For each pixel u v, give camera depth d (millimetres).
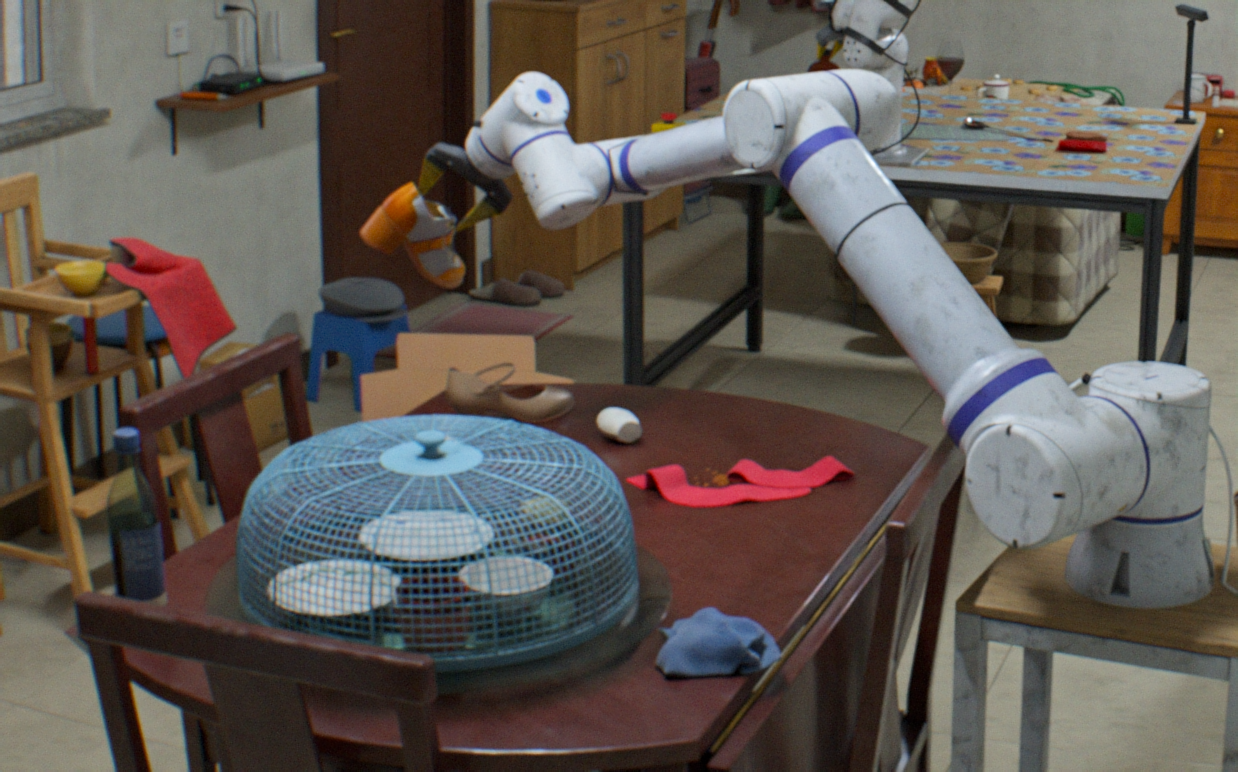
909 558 2601
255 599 2231
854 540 2782
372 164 6184
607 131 7065
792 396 5885
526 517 2444
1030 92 7015
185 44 4952
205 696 2125
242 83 4993
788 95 2655
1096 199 4938
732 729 2258
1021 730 2909
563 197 3028
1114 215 7201
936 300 2535
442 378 4800
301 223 5640
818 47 5414
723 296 6955
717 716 2219
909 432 5621
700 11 8453
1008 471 2426
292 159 5566
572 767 2103
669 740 2147
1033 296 6582
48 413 3804
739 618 2389
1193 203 6040
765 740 2293
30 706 3506
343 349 5463
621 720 2185
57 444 3813
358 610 2259
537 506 2290
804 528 2815
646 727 2173
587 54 6835
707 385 5939
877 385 6040
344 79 5968
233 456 2842
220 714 2013
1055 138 5488
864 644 2727
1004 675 4090
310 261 5704
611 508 2575
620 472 2989
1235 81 8116
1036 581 2649
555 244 6880
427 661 1942
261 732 2012
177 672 2175
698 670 2314
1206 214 7823
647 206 7503
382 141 6246
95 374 3972
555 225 3072
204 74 5076
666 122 5114
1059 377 2515
